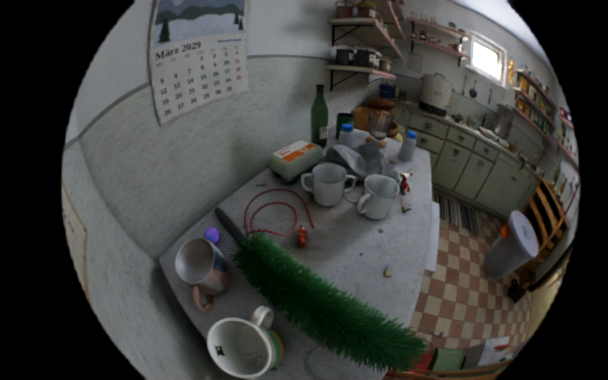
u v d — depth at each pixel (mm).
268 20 345
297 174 438
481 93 1102
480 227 1232
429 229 336
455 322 595
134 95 143
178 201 353
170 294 233
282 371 124
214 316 178
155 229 288
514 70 506
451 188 1572
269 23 357
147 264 221
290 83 589
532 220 743
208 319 170
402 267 268
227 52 308
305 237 305
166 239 326
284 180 448
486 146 1076
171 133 281
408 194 432
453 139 1302
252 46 366
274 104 568
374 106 1295
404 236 324
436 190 1749
